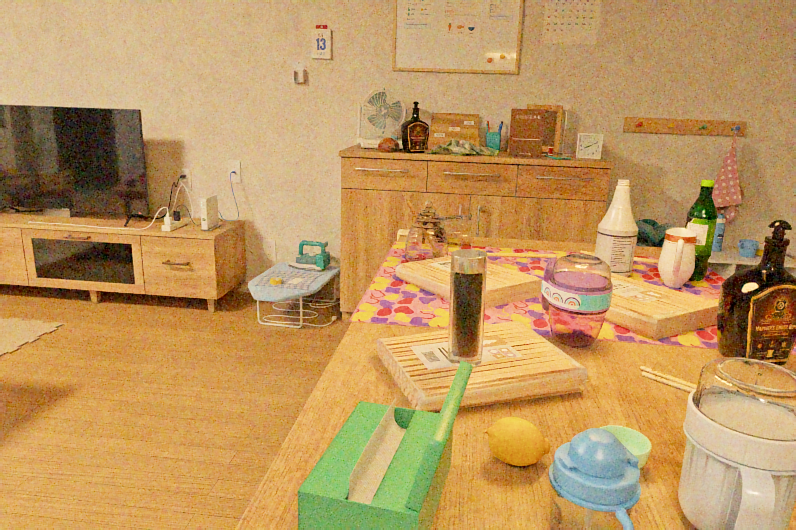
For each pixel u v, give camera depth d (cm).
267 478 61.8
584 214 264.8
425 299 118.7
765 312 88.9
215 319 296.2
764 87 279.0
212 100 313.1
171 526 154.2
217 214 307.1
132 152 297.4
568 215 265.8
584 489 49.2
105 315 296.8
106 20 308.7
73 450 185.2
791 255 291.5
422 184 270.1
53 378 230.7
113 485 169.4
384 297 119.1
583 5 278.9
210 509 160.9
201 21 302.9
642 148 292.9
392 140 271.0
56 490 166.5
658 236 285.6
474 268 76.4
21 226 298.7
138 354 254.1
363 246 281.5
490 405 78.2
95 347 259.6
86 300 317.0
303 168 316.8
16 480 170.2
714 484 52.5
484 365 81.6
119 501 162.9
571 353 95.4
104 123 295.2
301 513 51.2
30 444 187.6
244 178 322.3
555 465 51.9
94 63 315.6
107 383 228.1
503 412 76.5
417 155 265.9
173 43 307.6
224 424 202.5
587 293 92.4
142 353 255.2
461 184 268.0
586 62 285.6
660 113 287.6
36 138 301.8
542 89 291.4
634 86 285.8
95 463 179.1
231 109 313.1
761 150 286.5
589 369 89.8
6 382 226.4
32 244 301.9
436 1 285.8
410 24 290.0
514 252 158.3
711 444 51.8
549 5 280.7
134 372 237.8
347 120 307.1
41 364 242.0
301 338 276.5
